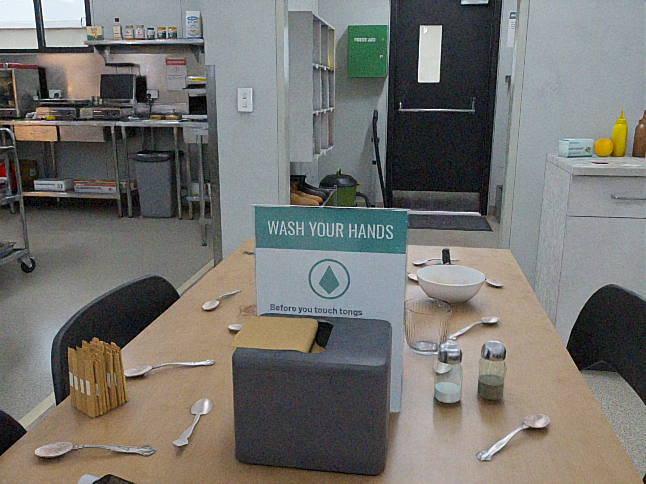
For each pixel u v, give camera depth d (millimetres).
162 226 5313
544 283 2754
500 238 3001
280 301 853
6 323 3112
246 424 728
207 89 3000
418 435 811
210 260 4264
